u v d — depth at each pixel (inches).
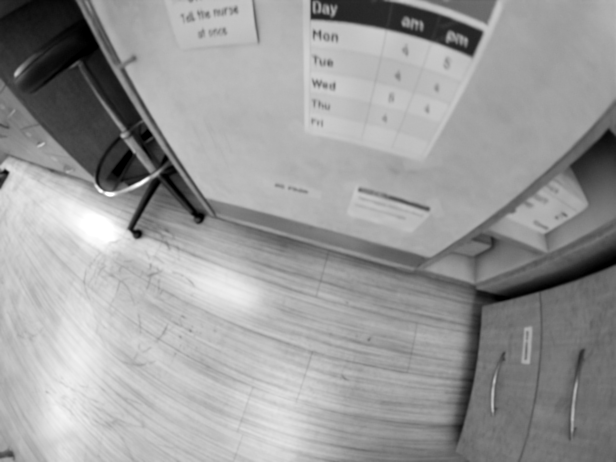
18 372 14.81
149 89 8.86
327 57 5.96
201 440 15.79
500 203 8.48
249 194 16.68
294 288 23.87
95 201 31.27
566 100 3.07
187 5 4.69
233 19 5.18
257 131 10.31
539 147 5.05
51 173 38.13
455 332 20.36
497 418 10.14
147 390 18.03
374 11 4.10
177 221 28.33
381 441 15.55
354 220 15.28
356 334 21.31
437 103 5.99
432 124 6.82
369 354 20.23
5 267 24.65
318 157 10.79
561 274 10.49
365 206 13.25
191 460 14.41
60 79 14.51
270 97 8.21
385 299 22.86
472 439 11.21
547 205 8.56
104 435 14.06
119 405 16.58
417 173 9.36
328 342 21.07
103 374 18.20
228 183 16.08
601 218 5.48
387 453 14.76
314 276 24.43
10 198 36.67
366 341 20.90
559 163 5.17
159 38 6.02
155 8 4.70
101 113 23.62
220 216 23.19
